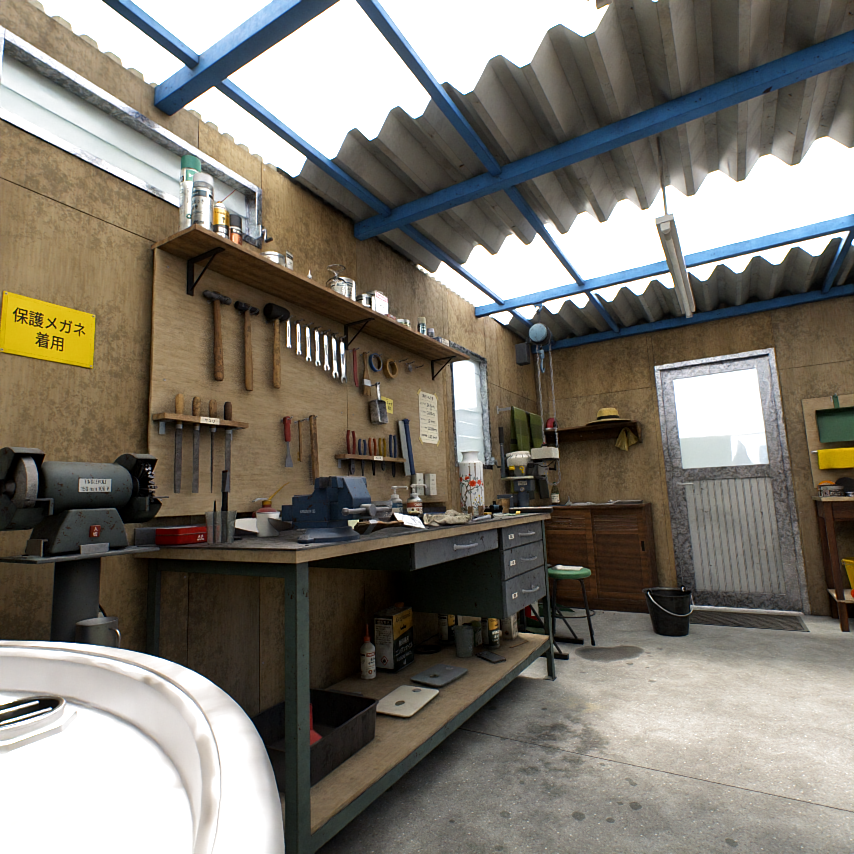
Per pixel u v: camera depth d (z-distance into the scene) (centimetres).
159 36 151.4
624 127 197.1
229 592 178.1
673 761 180.2
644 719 214.1
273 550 121.3
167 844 17.0
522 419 407.3
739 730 200.9
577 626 367.1
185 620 163.2
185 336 169.0
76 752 23.8
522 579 242.8
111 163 162.4
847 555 363.0
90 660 30.4
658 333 441.6
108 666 29.3
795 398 387.5
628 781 169.0
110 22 153.7
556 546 436.3
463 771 179.4
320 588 216.2
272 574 125.4
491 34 168.3
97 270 151.2
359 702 166.4
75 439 141.3
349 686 207.3
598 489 454.6
